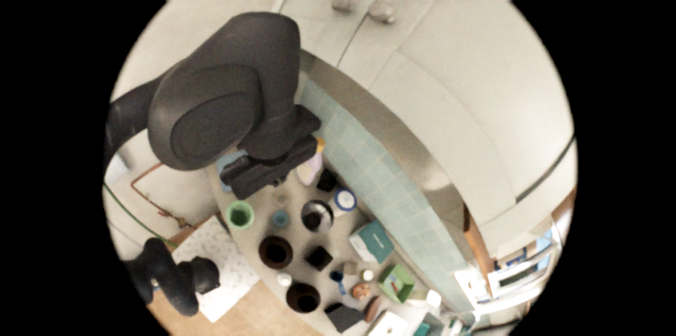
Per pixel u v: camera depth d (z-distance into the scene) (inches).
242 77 2.75
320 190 27.89
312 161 21.87
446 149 5.17
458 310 15.76
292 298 11.78
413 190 19.73
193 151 2.45
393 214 24.10
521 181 2.48
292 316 29.03
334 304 14.88
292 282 15.75
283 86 4.45
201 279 7.85
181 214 21.73
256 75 3.24
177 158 2.01
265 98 4.26
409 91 5.35
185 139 2.05
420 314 16.84
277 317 26.47
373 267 22.37
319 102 26.12
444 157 5.36
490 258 7.98
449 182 15.45
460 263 15.76
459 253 15.80
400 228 24.03
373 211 27.41
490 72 2.38
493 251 7.48
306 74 24.75
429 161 16.76
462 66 3.27
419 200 19.49
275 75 3.84
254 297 28.30
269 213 20.82
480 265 6.95
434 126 5.22
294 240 20.13
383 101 6.45
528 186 2.09
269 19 2.14
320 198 26.86
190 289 4.15
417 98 5.24
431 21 2.93
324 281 17.75
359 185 27.40
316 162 21.94
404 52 4.75
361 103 20.60
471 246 7.88
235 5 5.01
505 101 2.37
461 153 4.68
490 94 2.86
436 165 16.20
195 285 5.64
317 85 24.78
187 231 27.18
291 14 7.41
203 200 27.96
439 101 4.60
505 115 2.61
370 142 22.08
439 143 5.32
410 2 2.68
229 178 6.92
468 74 3.25
